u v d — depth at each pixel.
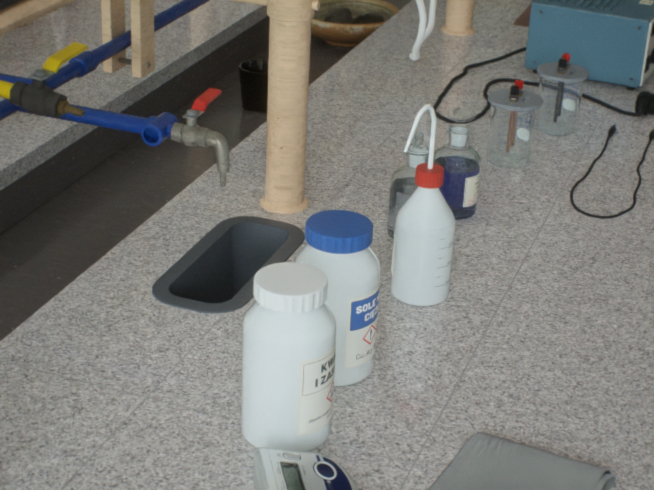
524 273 1.722
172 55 2.459
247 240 1.827
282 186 1.843
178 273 1.671
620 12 2.366
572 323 1.607
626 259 1.772
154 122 1.613
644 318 1.627
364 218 1.427
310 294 1.268
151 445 1.339
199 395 1.426
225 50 2.645
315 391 1.307
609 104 2.302
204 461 1.319
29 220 2.027
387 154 2.069
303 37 1.755
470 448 1.339
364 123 2.186
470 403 1.436
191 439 1.352
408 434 1.377
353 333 1.423
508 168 2.040
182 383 1.446
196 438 1.354
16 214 2.009
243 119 2.456
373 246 1.773
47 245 1.954
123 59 1.967
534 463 1.319
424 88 2.357
